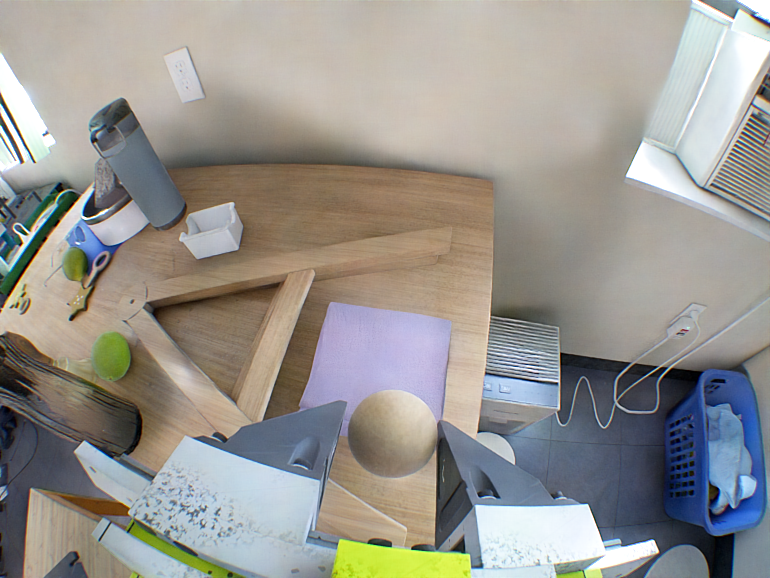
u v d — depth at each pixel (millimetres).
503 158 477
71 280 428
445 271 399
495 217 590
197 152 604
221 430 266
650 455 799
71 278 422
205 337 366
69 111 499
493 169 501
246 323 375
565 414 944
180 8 311
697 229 426
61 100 463
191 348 358
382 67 394
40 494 273
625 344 833
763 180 302
